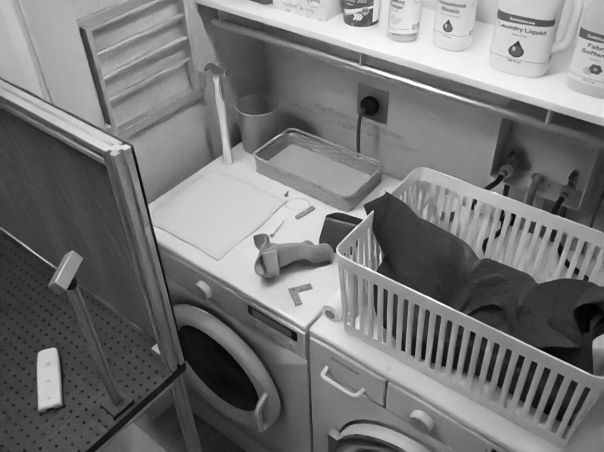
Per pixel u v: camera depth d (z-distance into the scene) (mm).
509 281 1399
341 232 1698
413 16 1498
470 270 1468
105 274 1649
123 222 1291
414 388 1381
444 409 1346
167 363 1601
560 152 1693
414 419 1395
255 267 1630
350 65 1637
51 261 1897
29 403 1538
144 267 1349
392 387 1420
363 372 1462
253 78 2187
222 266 1684
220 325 1765
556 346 1282
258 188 1935
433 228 1490
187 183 1970
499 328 1412
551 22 1306
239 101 2048
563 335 1285
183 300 1879
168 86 1875
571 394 1305
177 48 1846
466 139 1863
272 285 1627
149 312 1474
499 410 1311
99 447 1472
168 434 2343
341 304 1511
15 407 1526
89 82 1560
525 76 1396
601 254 1380
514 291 1378
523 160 1778
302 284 1627
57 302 1787
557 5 1284
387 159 2103
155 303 1426
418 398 1390
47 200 1632
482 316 1450
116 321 1729
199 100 2008
